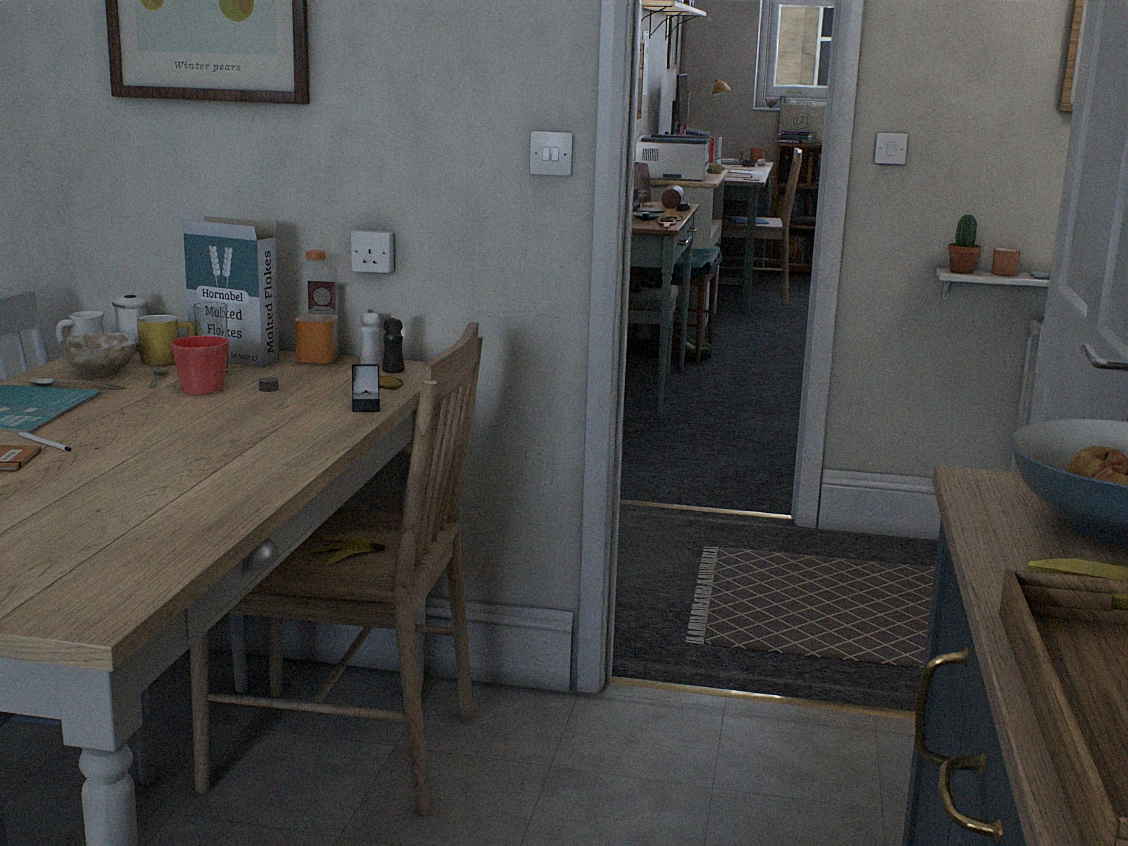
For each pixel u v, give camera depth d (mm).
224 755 2613
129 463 2043
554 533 2839
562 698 2884
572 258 2663
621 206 2614
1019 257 3579
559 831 2393
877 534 3935
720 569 3621
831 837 2400
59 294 2915
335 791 2500
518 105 2599
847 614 3354
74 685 1503
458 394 2461
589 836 2381
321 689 2462
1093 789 845
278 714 2779
